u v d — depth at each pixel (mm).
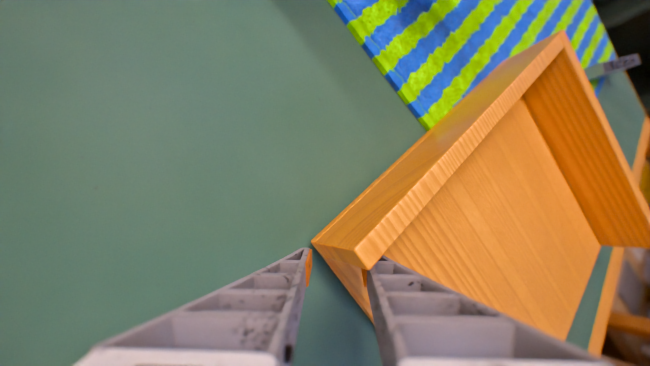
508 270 170
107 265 91
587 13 296
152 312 95
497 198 174
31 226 84
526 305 173
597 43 298
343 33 148
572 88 179
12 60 87
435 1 182
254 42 125
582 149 196
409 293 75
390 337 57
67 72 93
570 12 276
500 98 130
